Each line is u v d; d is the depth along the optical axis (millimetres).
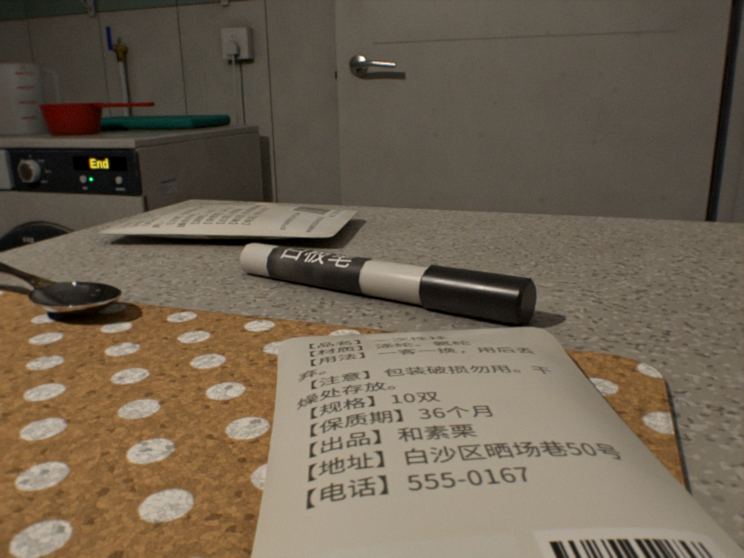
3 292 294
